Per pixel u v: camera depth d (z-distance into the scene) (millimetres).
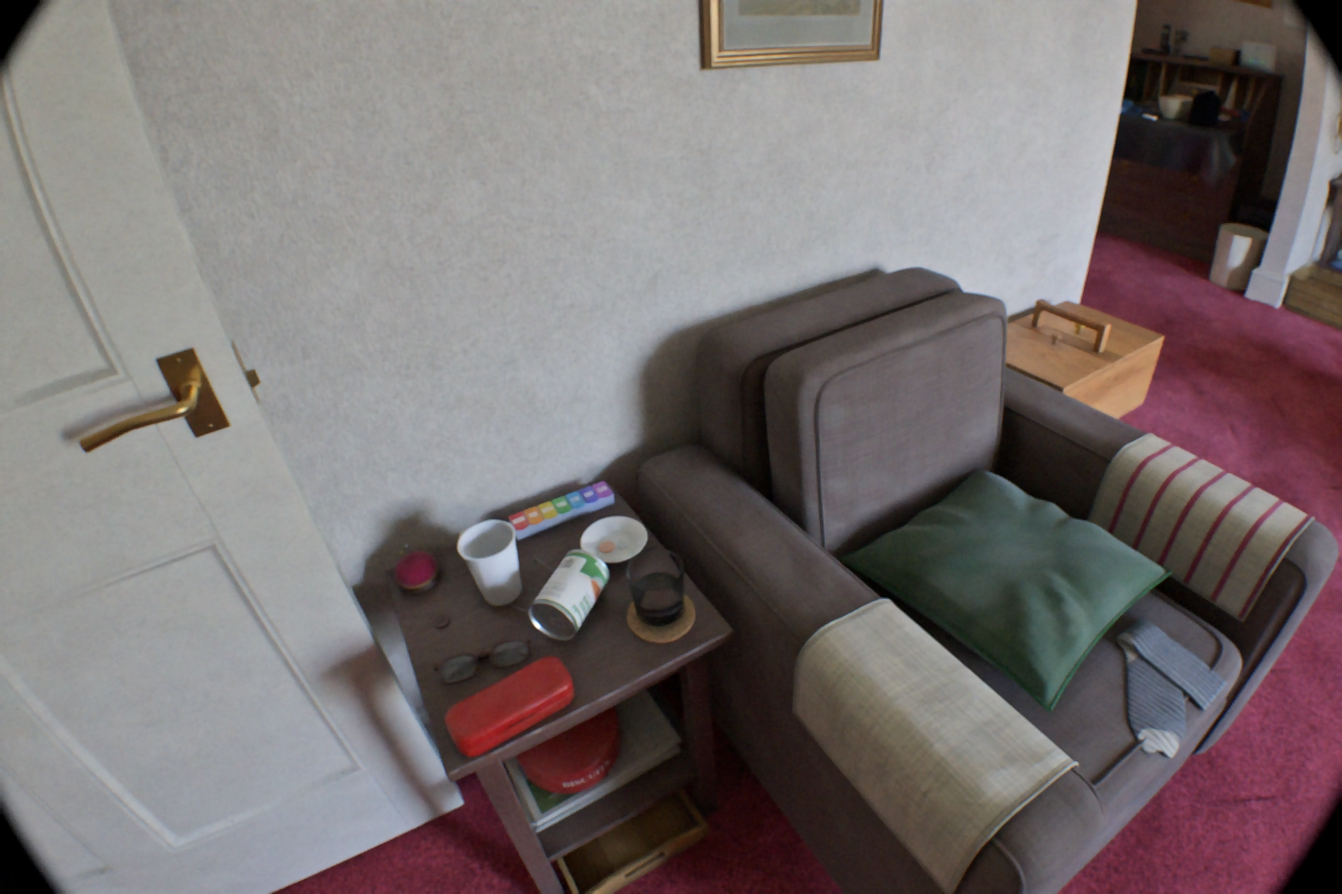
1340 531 1637
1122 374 1489
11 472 638
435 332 980
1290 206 2622
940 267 1476
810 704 863
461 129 869
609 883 1101
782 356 1038
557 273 1033
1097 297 3038
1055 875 604
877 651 815
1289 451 1958
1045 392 1283
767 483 1186
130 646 808
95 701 812
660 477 1167
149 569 775
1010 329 1609
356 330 922
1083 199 1641
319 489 1000
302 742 1024
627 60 933
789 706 930
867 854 867
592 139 963
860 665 797
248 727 959
